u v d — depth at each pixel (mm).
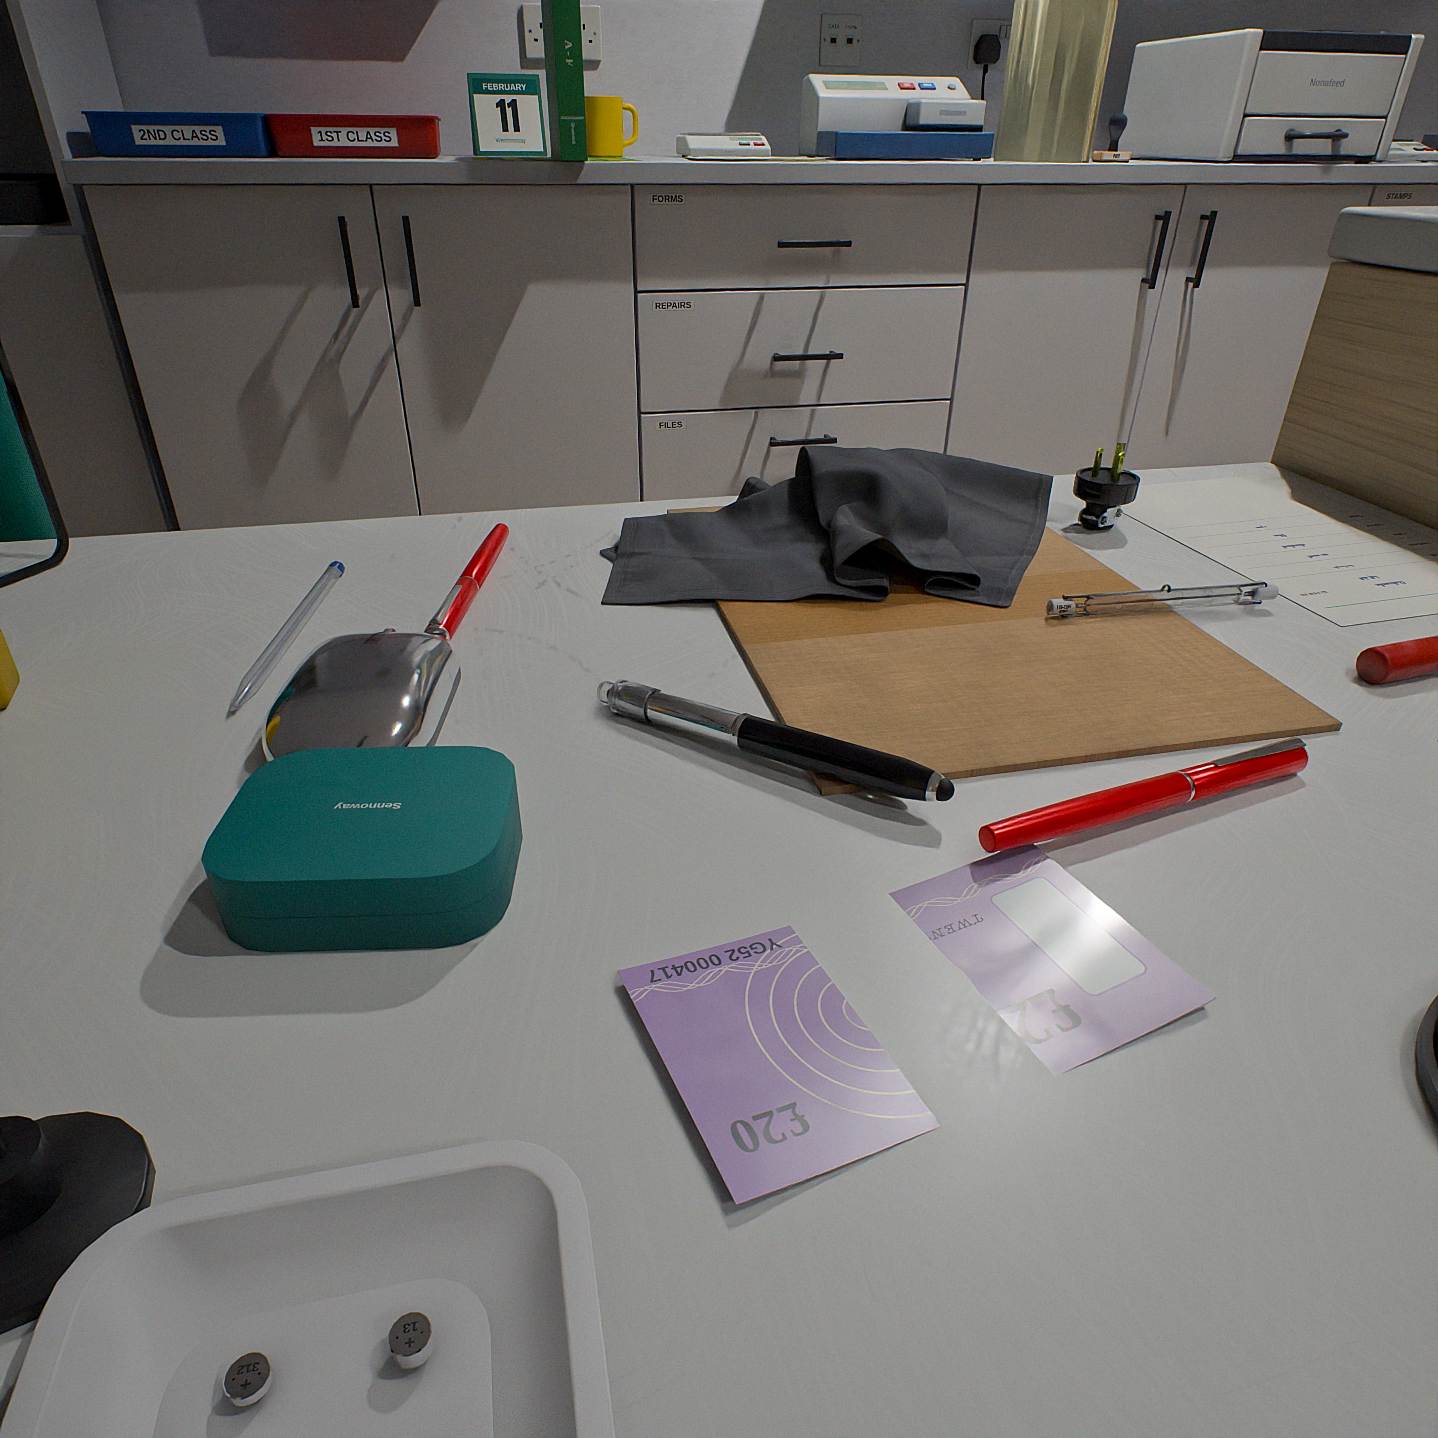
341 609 466
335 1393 174
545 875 300
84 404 1608
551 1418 166
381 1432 168
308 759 307
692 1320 187
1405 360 585
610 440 1747
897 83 1813
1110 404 1927
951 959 270
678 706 363
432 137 1569
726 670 415
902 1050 243
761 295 1679
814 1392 177
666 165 1530
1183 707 384
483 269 1565
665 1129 223
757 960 268
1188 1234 203
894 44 1965
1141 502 611
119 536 547
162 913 284
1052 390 1885
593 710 386
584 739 367
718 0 1863
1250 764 336
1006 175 1648
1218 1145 221
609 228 1575
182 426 1584
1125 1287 193
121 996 256
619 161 1532
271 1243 191
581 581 497
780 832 319
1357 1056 243
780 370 1751
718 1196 209
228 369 1557
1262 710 383
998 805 333
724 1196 209
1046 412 1906
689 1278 194
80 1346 172
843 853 310
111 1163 208
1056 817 305
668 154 1975
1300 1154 219
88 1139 213
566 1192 195
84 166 1372
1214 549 541
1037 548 528
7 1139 195
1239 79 1693
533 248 1566
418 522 570
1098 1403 176
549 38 1483
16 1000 255
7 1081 233
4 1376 178
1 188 1474
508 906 287
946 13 1957
